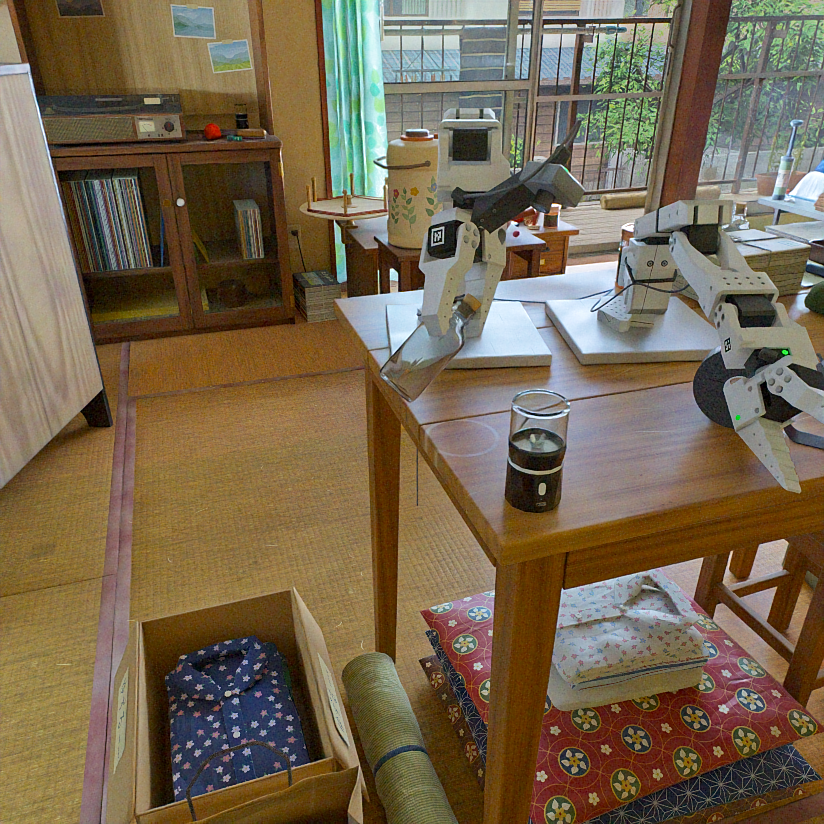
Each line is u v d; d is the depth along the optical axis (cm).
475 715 112.5
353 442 206.5
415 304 97.9
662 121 358.7
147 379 244.3
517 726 71.2
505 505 59.1
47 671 133.7
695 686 108.2
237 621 118.3
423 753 109.9
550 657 67.9
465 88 315.6
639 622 107.0
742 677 110.4
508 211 57.3
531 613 64.3
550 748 99.3
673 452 66.4
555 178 52.1
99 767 116.2
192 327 275.3
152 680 115.1
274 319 284.0
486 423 71.4
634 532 58.4
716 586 125.5
